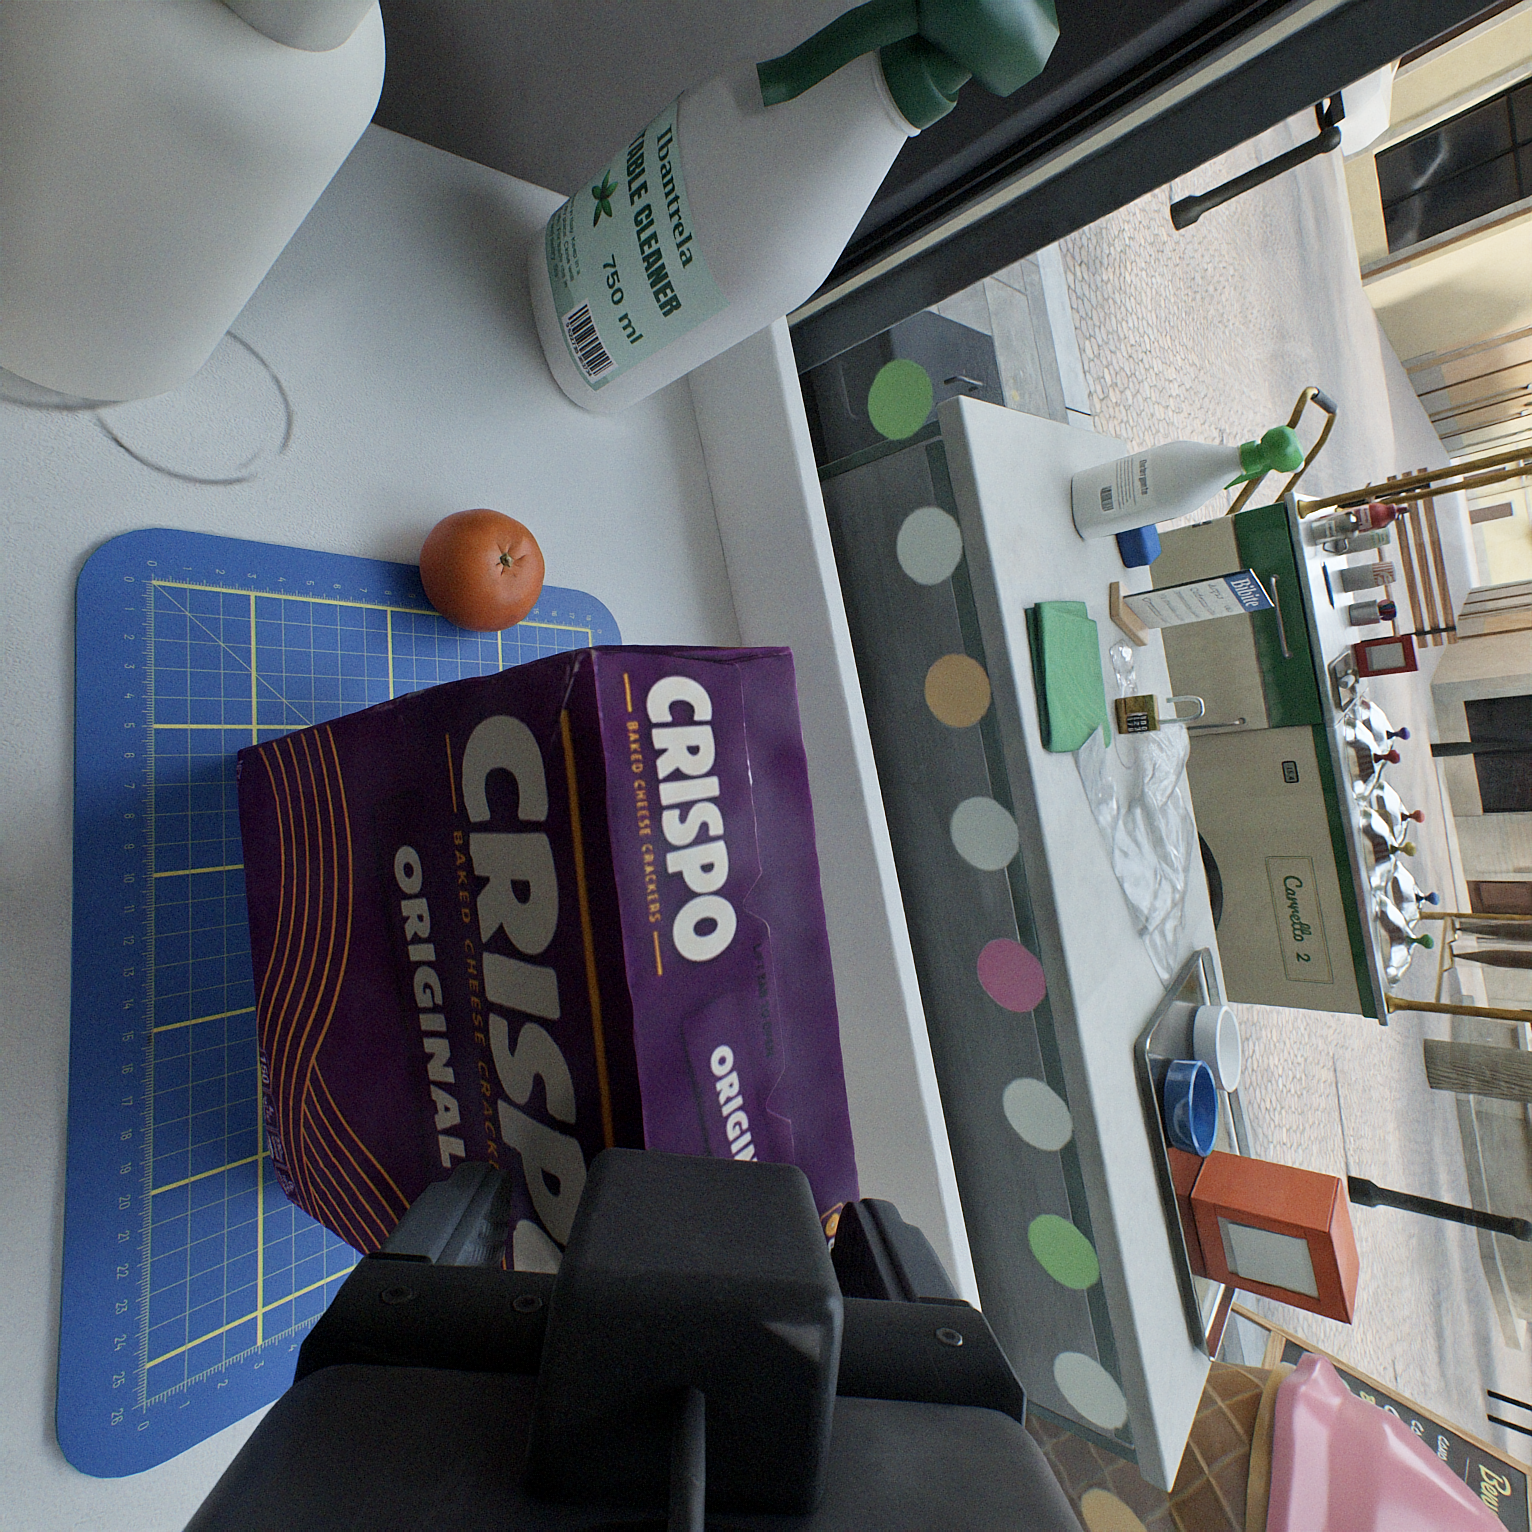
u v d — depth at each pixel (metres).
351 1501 0.082
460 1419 0.093
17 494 0.266
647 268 0.362
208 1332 0.273
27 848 0.257
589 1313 0.086
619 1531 0.074
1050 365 3.440
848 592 0.932
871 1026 0.485
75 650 0.270
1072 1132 0.858
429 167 0.389
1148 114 0.525
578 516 0.428
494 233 0.411
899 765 0.925
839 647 0.462
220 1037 0.285
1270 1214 0.929
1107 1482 1.155
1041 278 3.495
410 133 0.704
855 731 0.464
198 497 0.303
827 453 1.929
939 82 0.292
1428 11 0.512
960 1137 0.950
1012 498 0.868
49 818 0.262
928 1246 0.161
